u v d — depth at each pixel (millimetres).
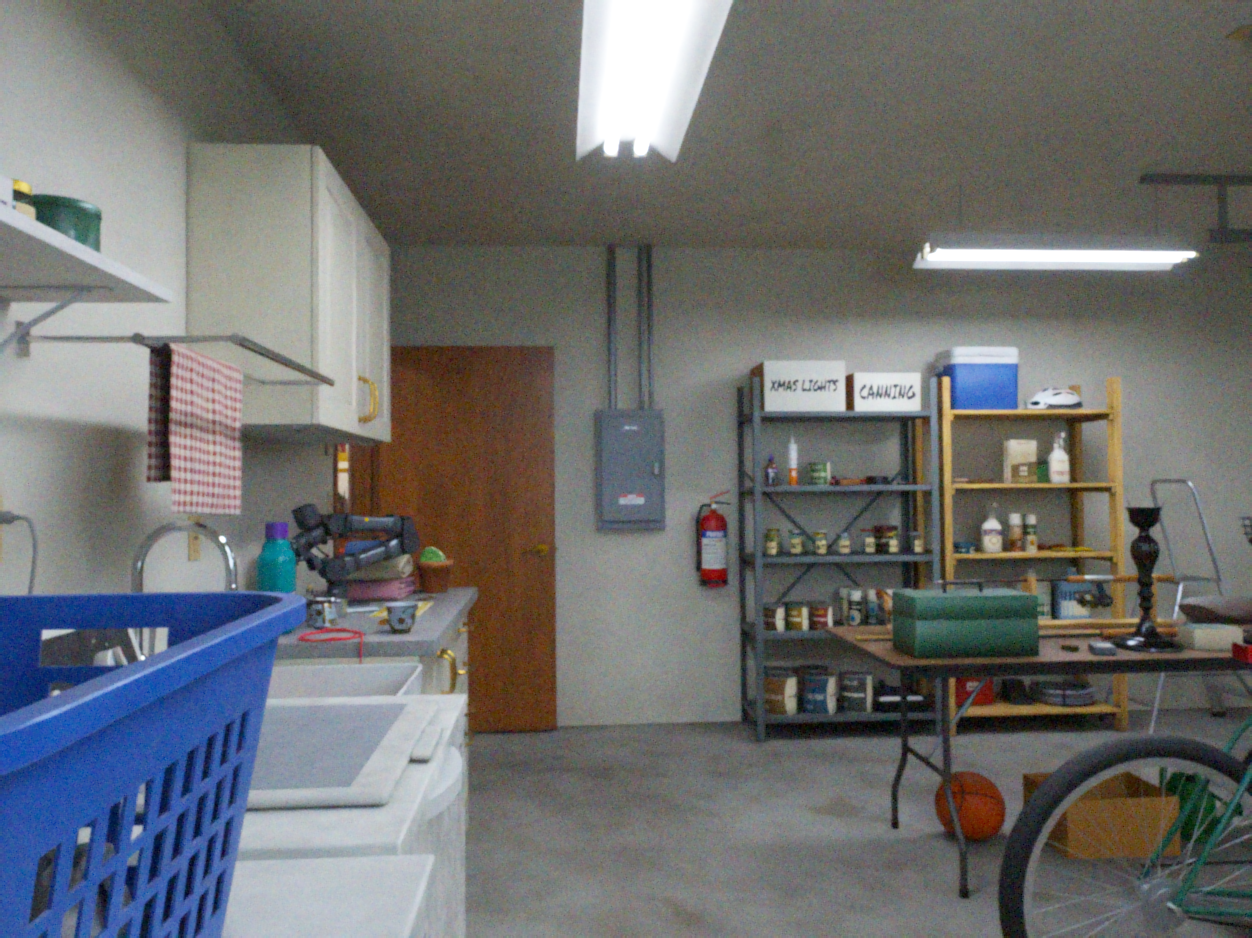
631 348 4994
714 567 4825
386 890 827
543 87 3007
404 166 3728
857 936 2588
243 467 2733
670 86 2343
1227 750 1906
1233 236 3887
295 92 3026
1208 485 5208
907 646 2892
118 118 1968
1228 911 1800
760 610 4572
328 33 2638
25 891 415
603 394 4977
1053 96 3115
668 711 4959
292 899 811
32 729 373
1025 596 2858
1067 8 2539
